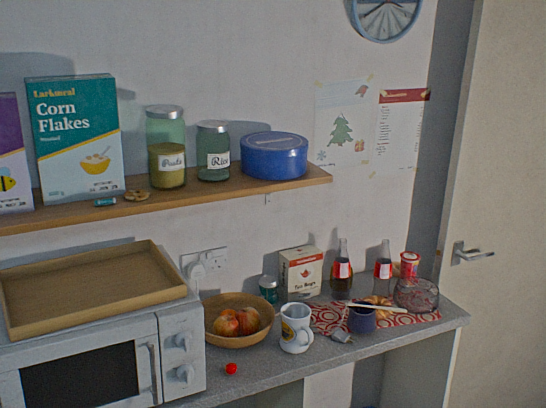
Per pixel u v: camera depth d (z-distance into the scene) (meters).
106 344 1.280
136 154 1.533
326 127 1.773
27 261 1.507
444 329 1.792
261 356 1.612
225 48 1.535
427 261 2.211
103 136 1.339
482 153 1.898
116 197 1.397
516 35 1.770
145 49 1.443
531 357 2.477
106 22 1.378
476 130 1.848
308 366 1.580
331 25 1.652
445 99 1.949
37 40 1.326
